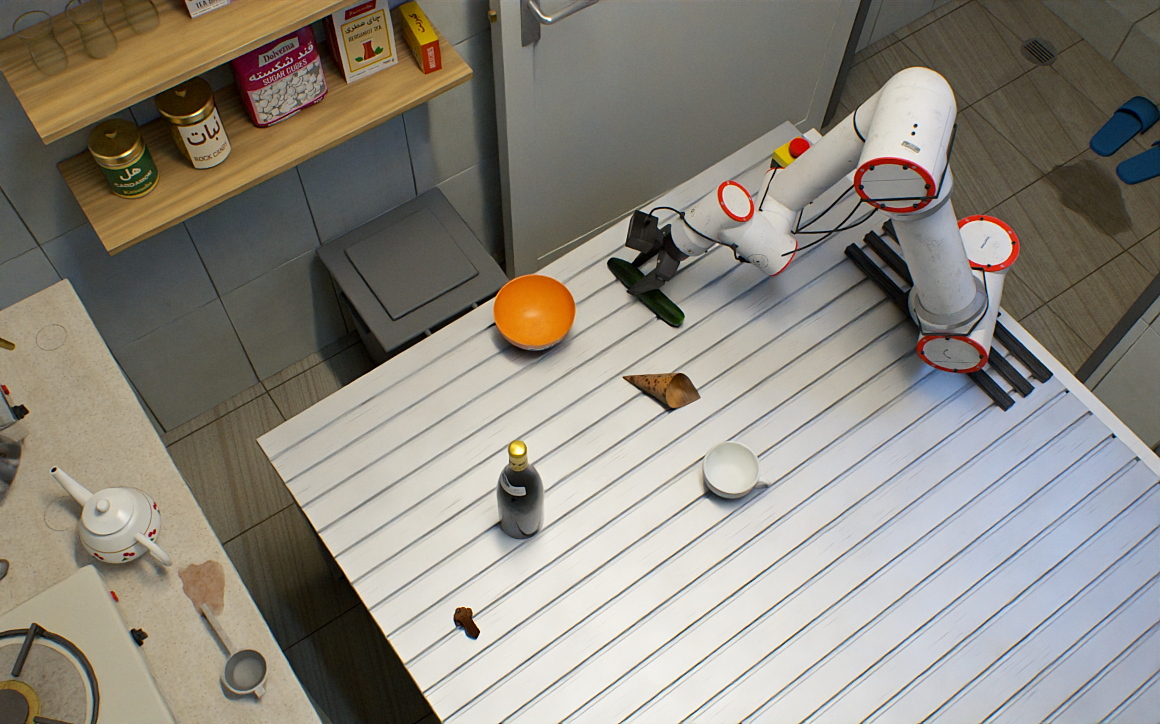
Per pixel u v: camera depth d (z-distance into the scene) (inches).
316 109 83.53
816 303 89.30
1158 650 77.14
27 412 74.02
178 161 81.13
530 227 110.97
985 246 80.63
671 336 87.72
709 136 116.89
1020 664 76.55
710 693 75.28
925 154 65.92
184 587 70.96
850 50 122.75
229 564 71.69
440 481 81.84
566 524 80.49
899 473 83.28
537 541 79.88
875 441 83.90
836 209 93.48
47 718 62.73
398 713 101.63
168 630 69.71
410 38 84.73
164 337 102.38
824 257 91.30
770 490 82.48
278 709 67.66
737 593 78.91
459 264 101.49
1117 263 125.00
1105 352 108.97
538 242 114.19
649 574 79.41
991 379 85.53
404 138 100.86
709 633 77.11
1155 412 107.60
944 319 76.93
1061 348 119.99
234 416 114.78
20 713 63.34
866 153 67.23
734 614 77.74
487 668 75.77
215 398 114.13
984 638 77.32
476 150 108.29
